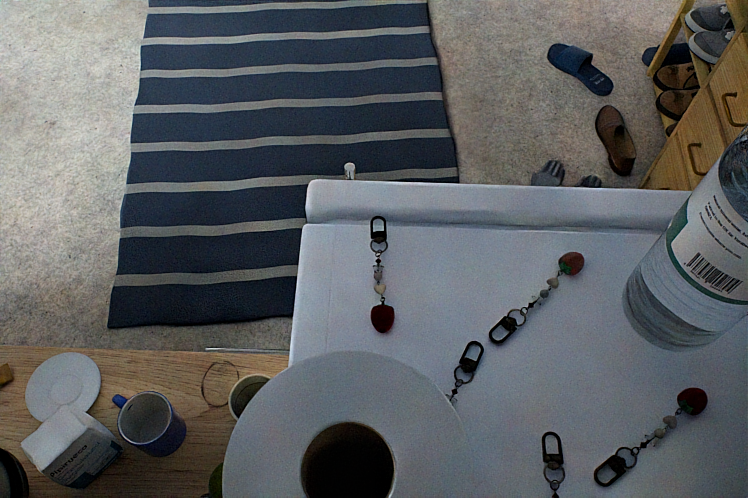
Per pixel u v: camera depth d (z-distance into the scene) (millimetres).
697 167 1735
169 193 2104
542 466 507
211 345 1855
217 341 1861
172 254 1993
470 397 533
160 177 2135
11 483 954
